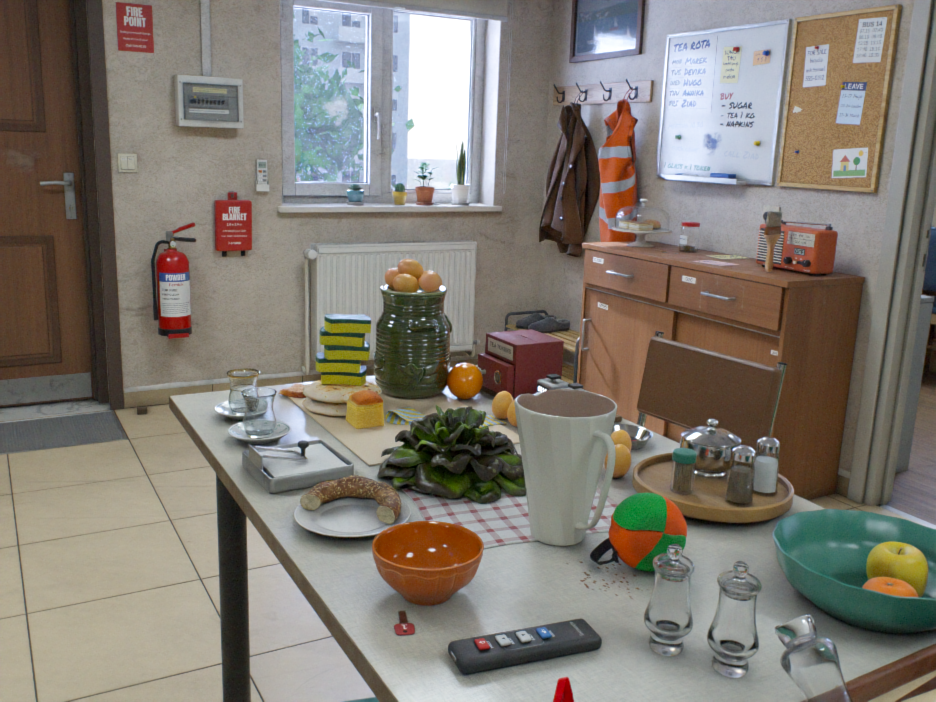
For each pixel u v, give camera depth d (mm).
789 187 3545
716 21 3818
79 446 3668
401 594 1042
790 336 3133
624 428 1687
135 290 4112
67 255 4118
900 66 3085
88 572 2622
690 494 1349
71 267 4137
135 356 4174
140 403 4221
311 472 1382
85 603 2450
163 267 4006
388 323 1845
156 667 2168
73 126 4018
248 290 4369
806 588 1029
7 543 2787
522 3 4764
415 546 1116
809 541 1173
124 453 3606
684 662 948
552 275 5065
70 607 2427
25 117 3915
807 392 3240
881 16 3116
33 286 4072
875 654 977
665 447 1636
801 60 3428
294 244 4433
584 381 4195
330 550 1178
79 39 3891
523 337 1930
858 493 3357
